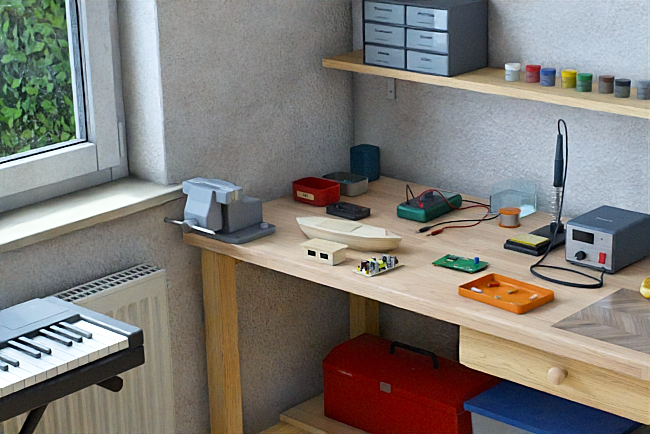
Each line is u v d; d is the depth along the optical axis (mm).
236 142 3344
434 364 3360
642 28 3010
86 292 2993
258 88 3364
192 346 3365
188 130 3221
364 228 3060
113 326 2641
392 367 3380
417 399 3289
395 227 3195
